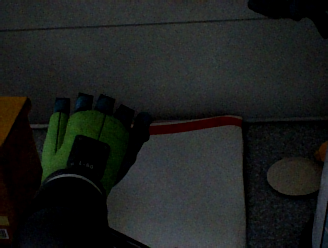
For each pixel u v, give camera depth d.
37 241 0.536
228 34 0.882
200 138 0.932
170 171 0.892
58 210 0.558
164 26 0.884
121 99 0.958
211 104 0.948
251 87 0.925
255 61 0.901
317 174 0.849
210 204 0.839
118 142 0.685
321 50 0.882
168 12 0.872
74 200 0.602
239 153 0.898
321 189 0.679
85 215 0.568
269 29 0.872
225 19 0.870
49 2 0.881
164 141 0.939
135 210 0.845
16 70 0.947
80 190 0.600
